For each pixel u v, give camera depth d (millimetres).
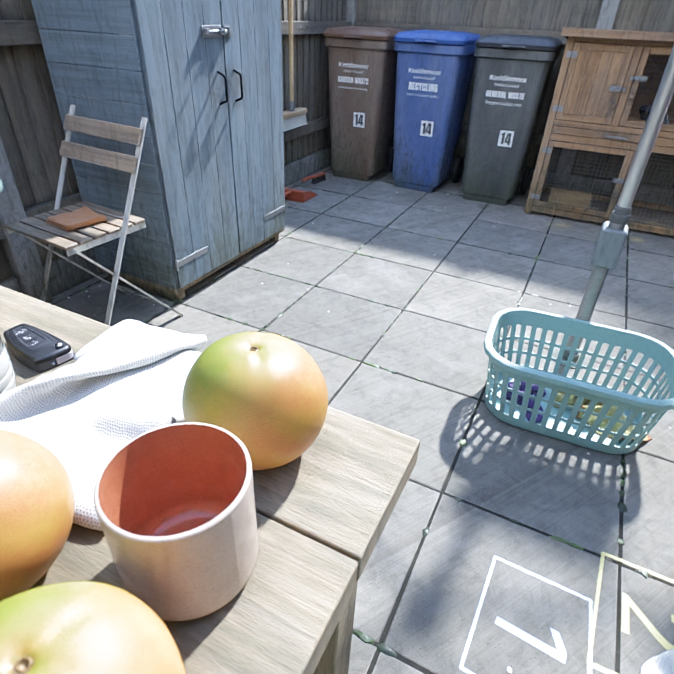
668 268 2731
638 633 1096
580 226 3237
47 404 407
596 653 1057
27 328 488
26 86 1903
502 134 3284
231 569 265
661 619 1123
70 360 471
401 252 2787
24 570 252
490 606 1133
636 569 1225
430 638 1071
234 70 2089
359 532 327
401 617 1106
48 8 1757
